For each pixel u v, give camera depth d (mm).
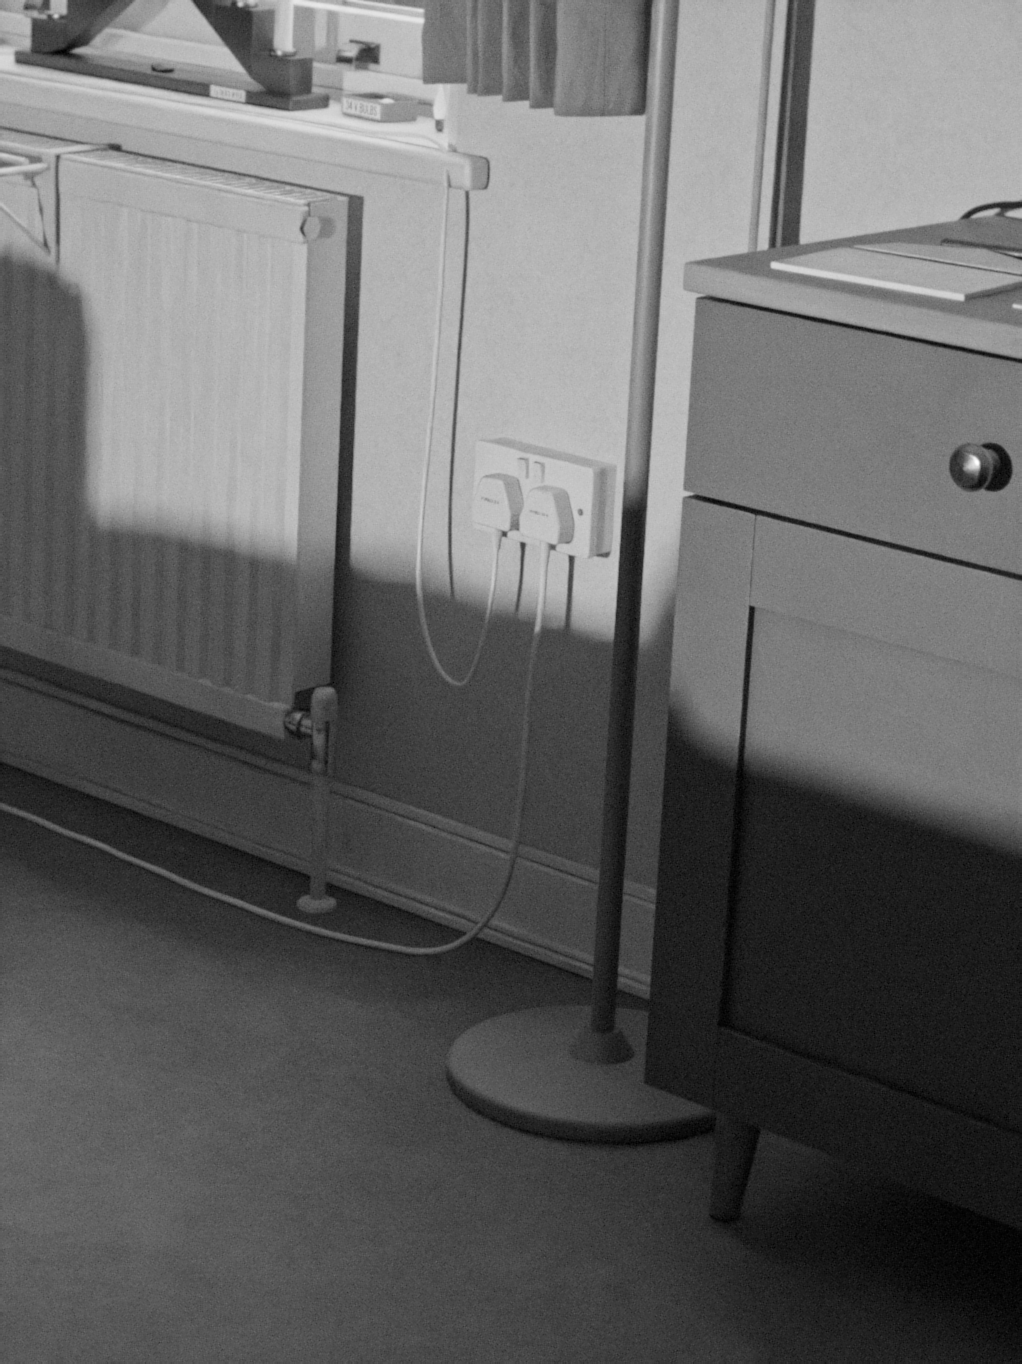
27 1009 3187
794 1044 2680
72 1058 3085
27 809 3714
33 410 3628
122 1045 3118
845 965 2632
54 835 3640
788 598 2594
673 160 3111
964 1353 2635
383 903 3496
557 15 3026
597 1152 2949
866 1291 2726
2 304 3619
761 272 2564
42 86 3606
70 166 3509
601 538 3228
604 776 3301
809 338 2537
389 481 3419
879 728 2570
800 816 2635
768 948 2680
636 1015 3193
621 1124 2965
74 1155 2892
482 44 3117
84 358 3549
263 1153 2914
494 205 3262
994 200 2894
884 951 2605
